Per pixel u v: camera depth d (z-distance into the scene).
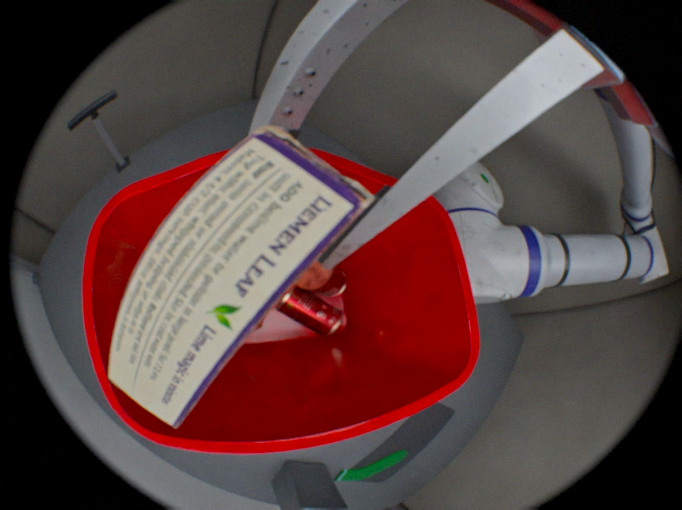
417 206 0.199
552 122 0.254
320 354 0.275
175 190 0.111
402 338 0.252
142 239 0.122
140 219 0.108
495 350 0.595
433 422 0.406
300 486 0.137
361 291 0.358
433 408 0.424
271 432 0.083
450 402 0.453
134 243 0.111
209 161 0.115
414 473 0.299
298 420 0.103
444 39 0.215
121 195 0.076
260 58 0.521
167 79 0.264
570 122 0.200
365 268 0.343
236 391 0.143
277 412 0.113
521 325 0.917
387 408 0.114
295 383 0.176
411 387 0.144
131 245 0.107
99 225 0.062
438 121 0.532
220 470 0.140
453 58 0.275
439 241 0.197
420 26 0.195
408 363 0.202
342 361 0.242
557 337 0.610
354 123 0.737
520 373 0.653
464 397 0.477
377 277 0.312
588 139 0.186
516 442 0.290
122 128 0.280
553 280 0.220
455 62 0.287
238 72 0.542
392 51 0.344
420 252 0.224
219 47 0.281
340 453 0.290
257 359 0.250
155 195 0.100
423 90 0.450
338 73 0.522
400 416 0.109
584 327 0.475
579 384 0.281
